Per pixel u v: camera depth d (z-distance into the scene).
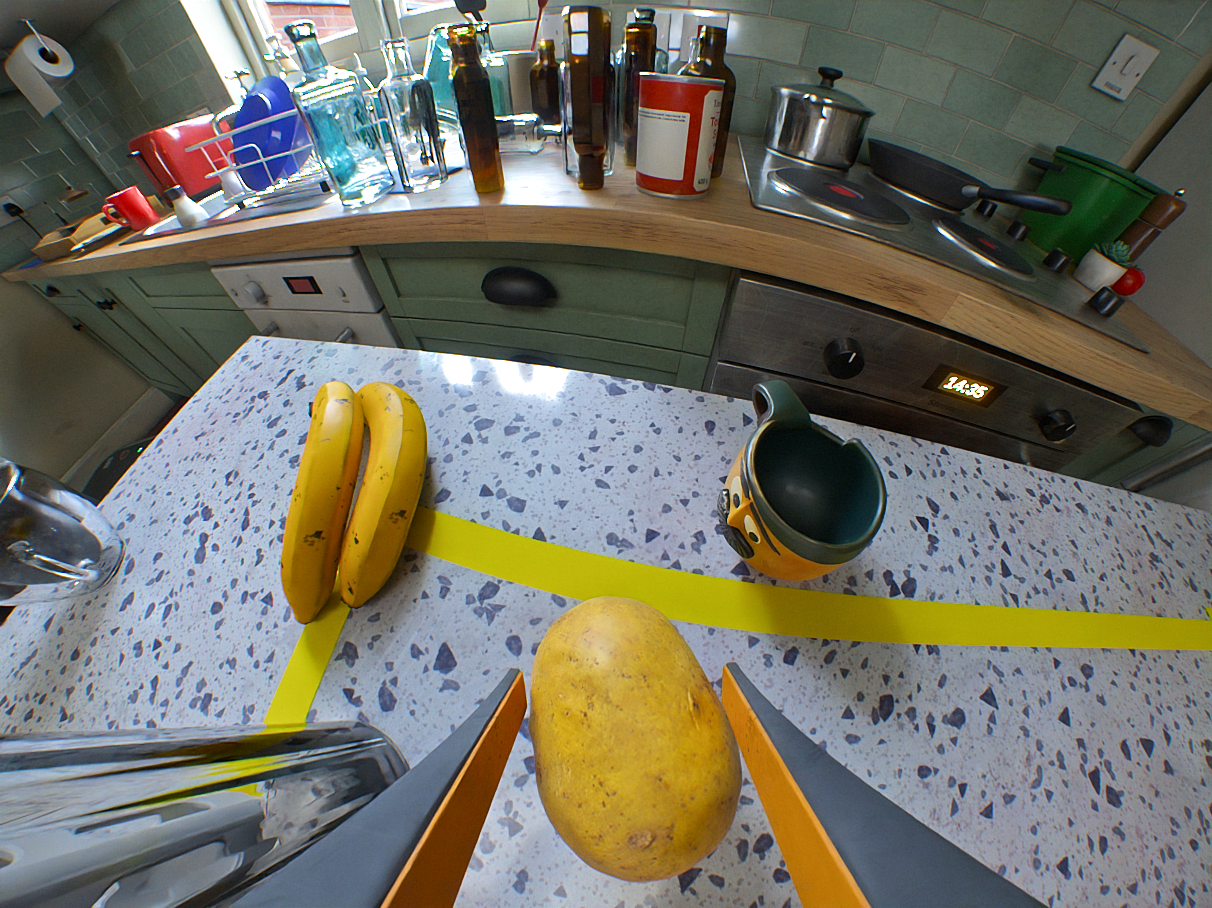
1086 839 0.081
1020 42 0.312
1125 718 0.109
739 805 0.115
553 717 0.094
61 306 0.721
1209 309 0.265
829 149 0.422
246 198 0.388
